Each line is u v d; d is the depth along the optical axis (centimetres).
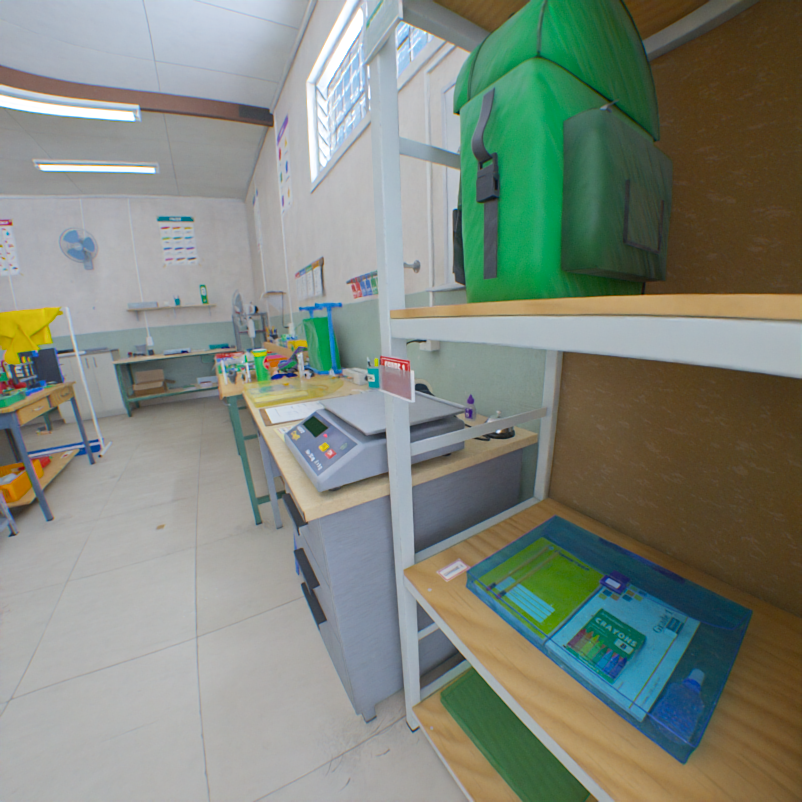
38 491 160.9
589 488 71.3
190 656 96.4
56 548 143.6
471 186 36.3
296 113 203.7
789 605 41.3
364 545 63.1
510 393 91.7
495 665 41.1
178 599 120.0
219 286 471.3
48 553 139.2
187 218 426.0
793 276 36.6
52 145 239.4
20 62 158.1
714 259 44.5
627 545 62.2
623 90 32.5
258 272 435.8
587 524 70.0
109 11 137.9
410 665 68.6
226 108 234.9
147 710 77.5
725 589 48.3
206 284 461.1
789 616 40.8
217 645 101.4
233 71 200.3
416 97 99.5
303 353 215.3
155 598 119.4
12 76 161.7
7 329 213.5
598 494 69.6
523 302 26.8
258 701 84.1
